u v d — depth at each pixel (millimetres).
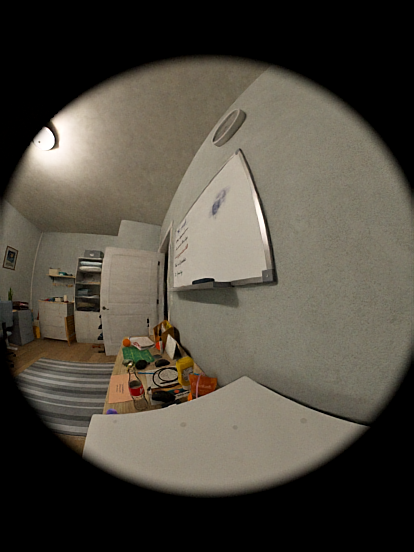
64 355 844
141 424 78
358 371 65
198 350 569
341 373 91
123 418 78
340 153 76
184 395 310
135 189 1286
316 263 174
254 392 161
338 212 125
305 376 150
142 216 1970
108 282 1621
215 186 491
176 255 969
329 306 146
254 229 300
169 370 470
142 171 1020
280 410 101
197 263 600
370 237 80
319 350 144
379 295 67
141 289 1932
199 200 644
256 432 72
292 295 216
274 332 241
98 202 1282
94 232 2102
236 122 306
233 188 377
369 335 71
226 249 405
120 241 1889
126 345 631
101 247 2282
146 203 1637
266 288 276
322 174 131
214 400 151
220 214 446
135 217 1956
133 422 77
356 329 94
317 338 154
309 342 166
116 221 1937
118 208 1584
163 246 1944
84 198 1071
